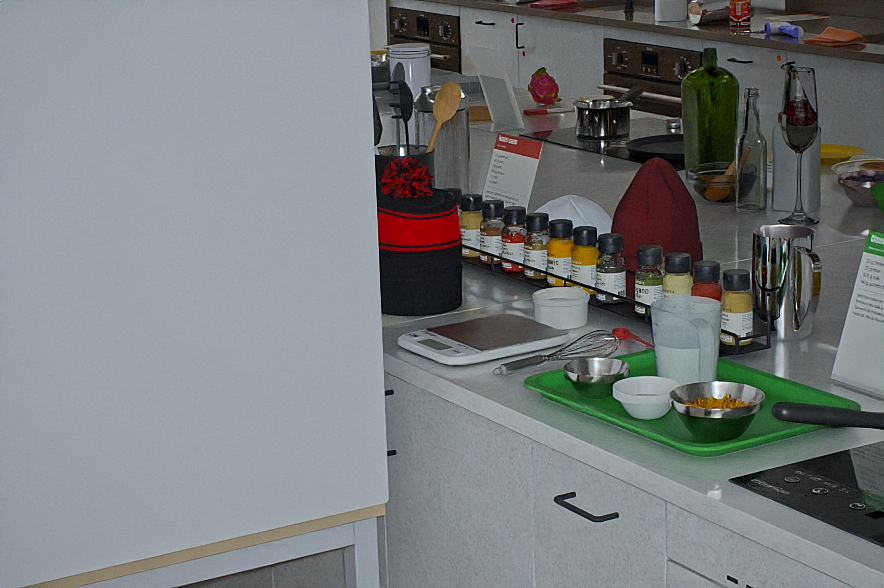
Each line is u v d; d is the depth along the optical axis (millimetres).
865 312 2737
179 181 2655
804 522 2247
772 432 2493
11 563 2637
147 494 2720
